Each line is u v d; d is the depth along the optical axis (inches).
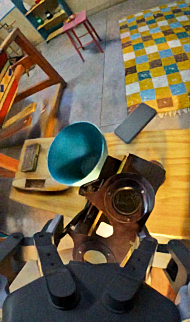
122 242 4.78
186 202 13.58
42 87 69.78
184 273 2.82
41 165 24.92
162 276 13.02
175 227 13.22
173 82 43.19
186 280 2.68
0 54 38.06
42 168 24.55
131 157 6.71
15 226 52.70
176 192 14.40
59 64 81.70
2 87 43.14
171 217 13.76
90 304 2.15
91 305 2.13
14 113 85.02
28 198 23.70
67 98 64.88
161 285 12.66
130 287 2.23
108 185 5.04
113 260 4.77
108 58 62.84
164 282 12.66
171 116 40.20
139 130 18.22
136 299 2.22
